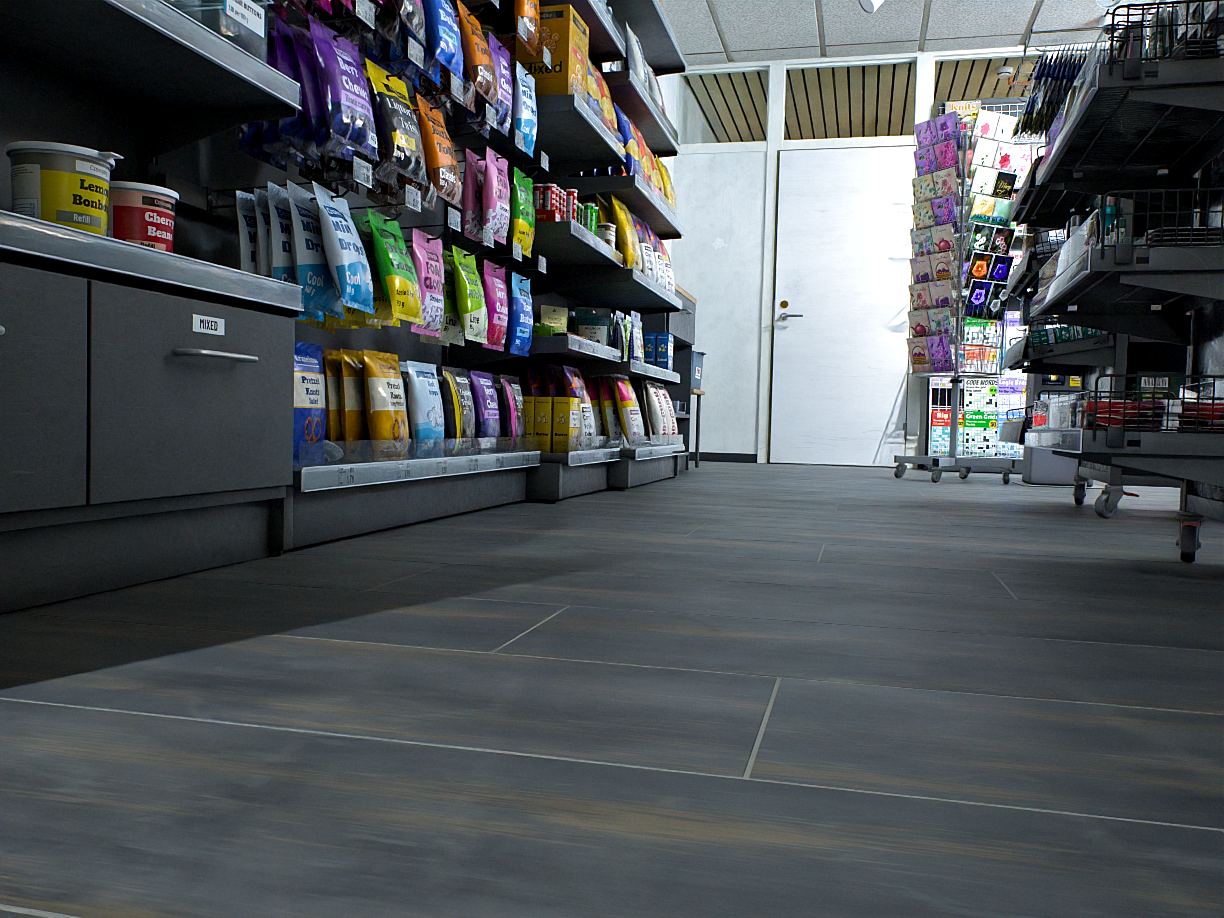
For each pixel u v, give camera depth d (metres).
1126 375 1.524
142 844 0.589
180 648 1.077
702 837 0.620
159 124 1.815
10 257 1.278
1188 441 1.509
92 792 0.667
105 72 1.607
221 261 2.054
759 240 6.819
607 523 2.523
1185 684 1.035
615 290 4.106
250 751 0.756
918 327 5.070
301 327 2.353
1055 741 0.832
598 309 3.866
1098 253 1.533
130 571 1.438
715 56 6.693
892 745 0.810
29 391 1.189
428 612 1.312
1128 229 3.016
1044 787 0.723
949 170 4.862
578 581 1.598
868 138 6.623
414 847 0.595
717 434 6.930
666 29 4.147
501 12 3.306
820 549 2.100
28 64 1.569
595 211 3.394
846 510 3.113
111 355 1.316
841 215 6.660
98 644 1.086
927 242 5.011
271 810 0.645
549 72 3.069
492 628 1.222
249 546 1.717
